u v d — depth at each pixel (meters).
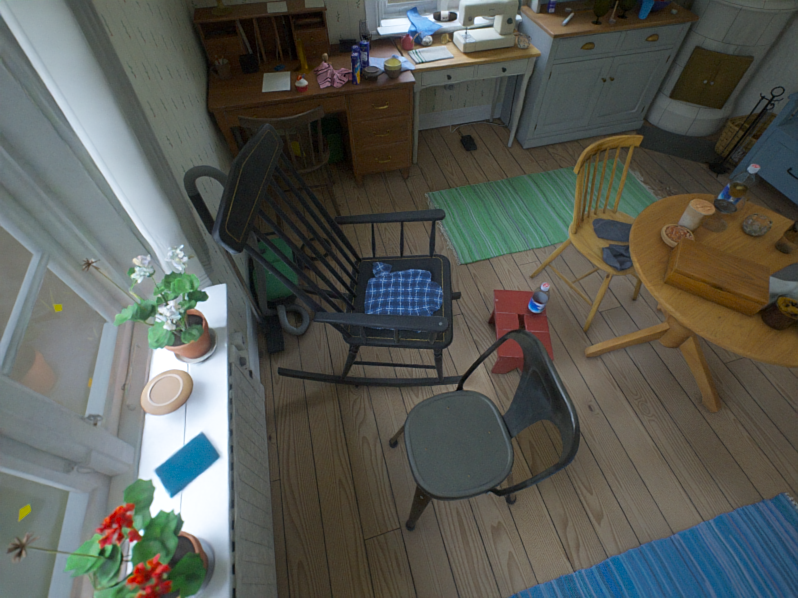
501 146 3.203
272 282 2.098
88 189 0.924
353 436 1.820
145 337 1.196
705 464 1.763
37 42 0.684
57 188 0.902
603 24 2.610
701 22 2.869
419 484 1.311
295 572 1.513
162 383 1.064
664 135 3.318
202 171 1.339
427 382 1.917
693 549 1.566
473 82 3.159
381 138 2.593
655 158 3.128
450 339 1.655
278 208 1.394
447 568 1.525
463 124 3.390
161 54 1.618
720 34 2.807
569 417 1.054
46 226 0.920
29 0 0.647
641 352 2.095
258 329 2.153
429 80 2.564
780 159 2.631
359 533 1.591
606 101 3.073
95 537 0.697
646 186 2.921
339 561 1.535
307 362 2.039
